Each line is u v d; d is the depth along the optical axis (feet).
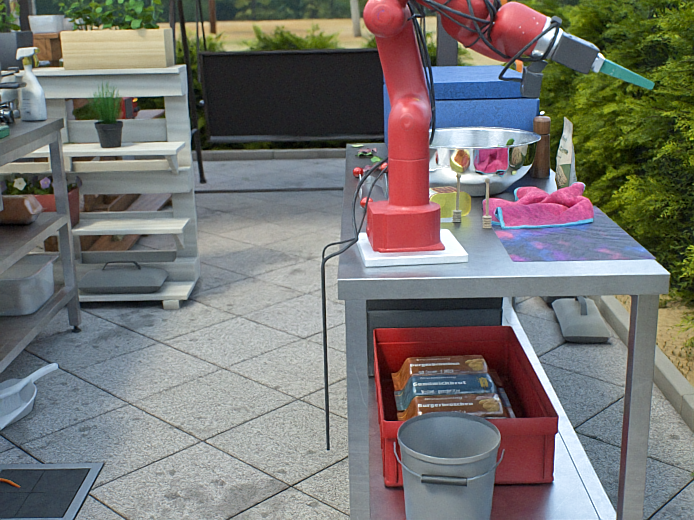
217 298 13.422
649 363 5.542
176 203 13.647
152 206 18.652
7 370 10.939
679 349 11.131
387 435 6.723
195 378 10.601
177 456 8.770
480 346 8.607
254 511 7.794
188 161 13.468
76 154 12.417
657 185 13.145
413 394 7.743
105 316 12.759
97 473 8.488
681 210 13.004
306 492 8.093
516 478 6.849
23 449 9.009
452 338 8.603
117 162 13.555
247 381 10.461
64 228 11.736
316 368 10.785
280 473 8.411
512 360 8.394
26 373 10.837
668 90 12.195
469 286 5.375
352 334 5.508
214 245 16.346
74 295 11.943
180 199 13.629
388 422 6.693
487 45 5.364
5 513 7.858
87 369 10.919
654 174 13.994
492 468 5.982
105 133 12.511
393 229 5.670
